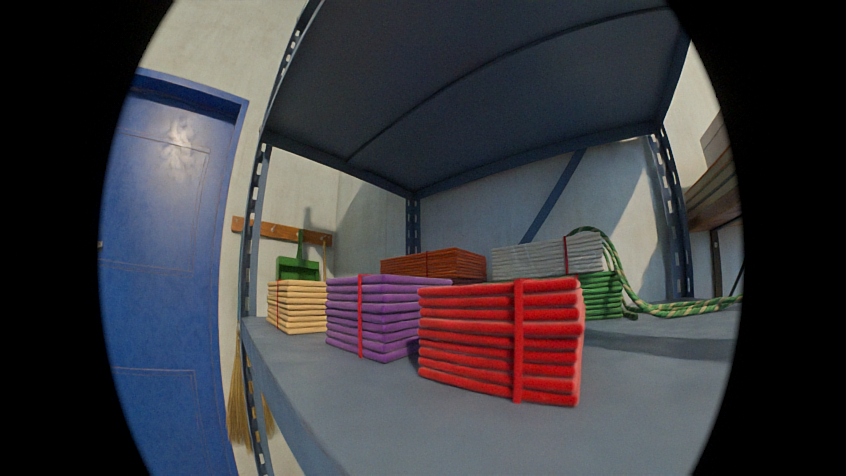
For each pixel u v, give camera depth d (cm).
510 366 9.8
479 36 25.4
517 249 35.7
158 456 36.4
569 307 8.3
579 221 45.9
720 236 19.4
